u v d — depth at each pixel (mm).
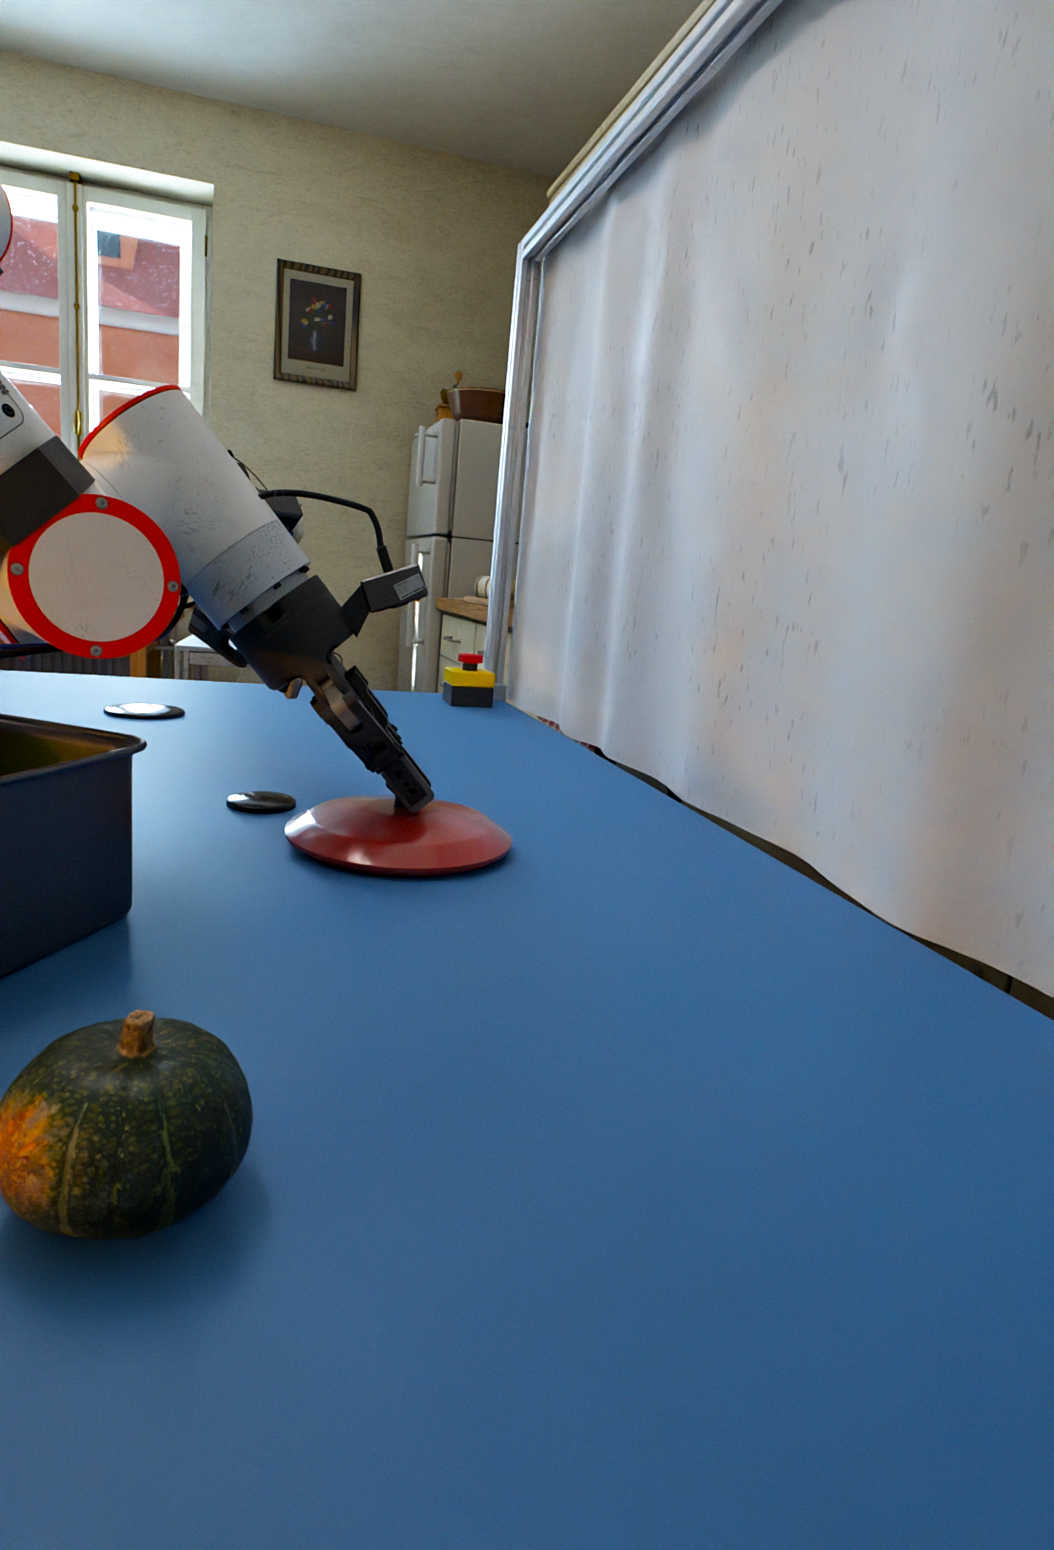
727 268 817
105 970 414
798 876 653
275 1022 381
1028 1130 350
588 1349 231
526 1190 289
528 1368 224
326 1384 215
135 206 3096
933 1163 323
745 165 790
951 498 534
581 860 646
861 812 610
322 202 3111
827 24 686
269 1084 335
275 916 494
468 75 2683
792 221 723
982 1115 357
